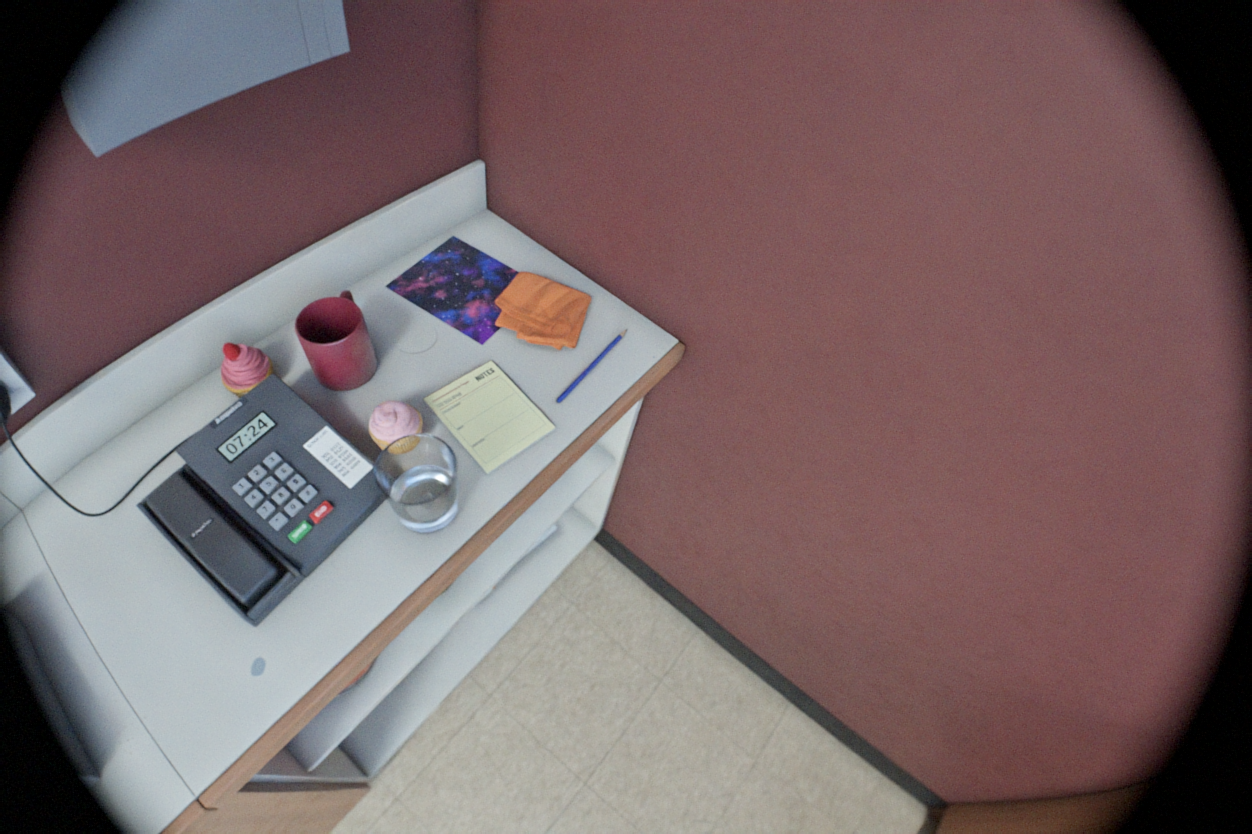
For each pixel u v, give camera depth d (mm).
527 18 670
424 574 611
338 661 548
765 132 578
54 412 546
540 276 868
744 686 1444
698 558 1274
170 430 653
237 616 552
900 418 691
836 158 547
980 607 794
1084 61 365
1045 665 773
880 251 578
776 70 529
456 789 1219
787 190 604
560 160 790
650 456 1133
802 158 570
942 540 766
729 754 1346
